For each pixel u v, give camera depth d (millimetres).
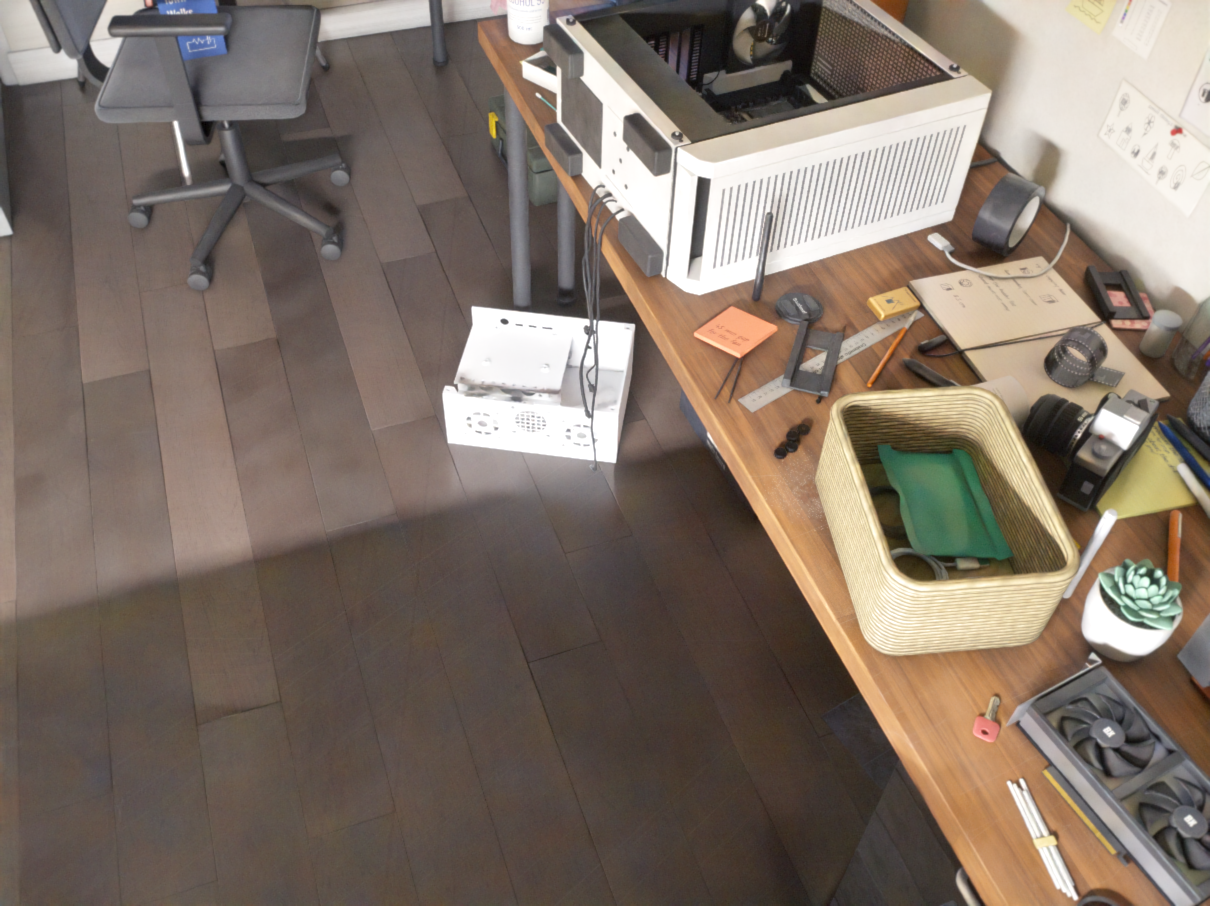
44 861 1707
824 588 1171
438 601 2049
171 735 1855
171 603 2033
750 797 1804
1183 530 1236
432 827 1758
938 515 1186
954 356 1422
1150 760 1008
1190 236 1432
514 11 1906
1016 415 1297
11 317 2552
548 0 1914
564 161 1661
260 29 2542
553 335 2400
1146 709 1083
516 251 2320
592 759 1843
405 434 2332
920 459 1242
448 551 2127
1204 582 1188
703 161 1346
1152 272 1508
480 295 2644
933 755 1044
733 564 2122
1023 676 1104
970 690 1092
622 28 1590
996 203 1505
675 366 1428
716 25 1712
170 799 1780
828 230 1517
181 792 1788
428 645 1984
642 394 2430
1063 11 1547
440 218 2847
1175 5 1368
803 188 1438
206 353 2486
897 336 1437
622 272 1544
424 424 2353
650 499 2227
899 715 1072
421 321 2576
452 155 3044
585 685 1937
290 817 1763
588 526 2177
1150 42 1415
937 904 1181
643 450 2317
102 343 2501
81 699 1896
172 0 2340
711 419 1350
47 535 2131
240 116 2359
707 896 1694
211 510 2182
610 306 2628
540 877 1708
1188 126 1393
